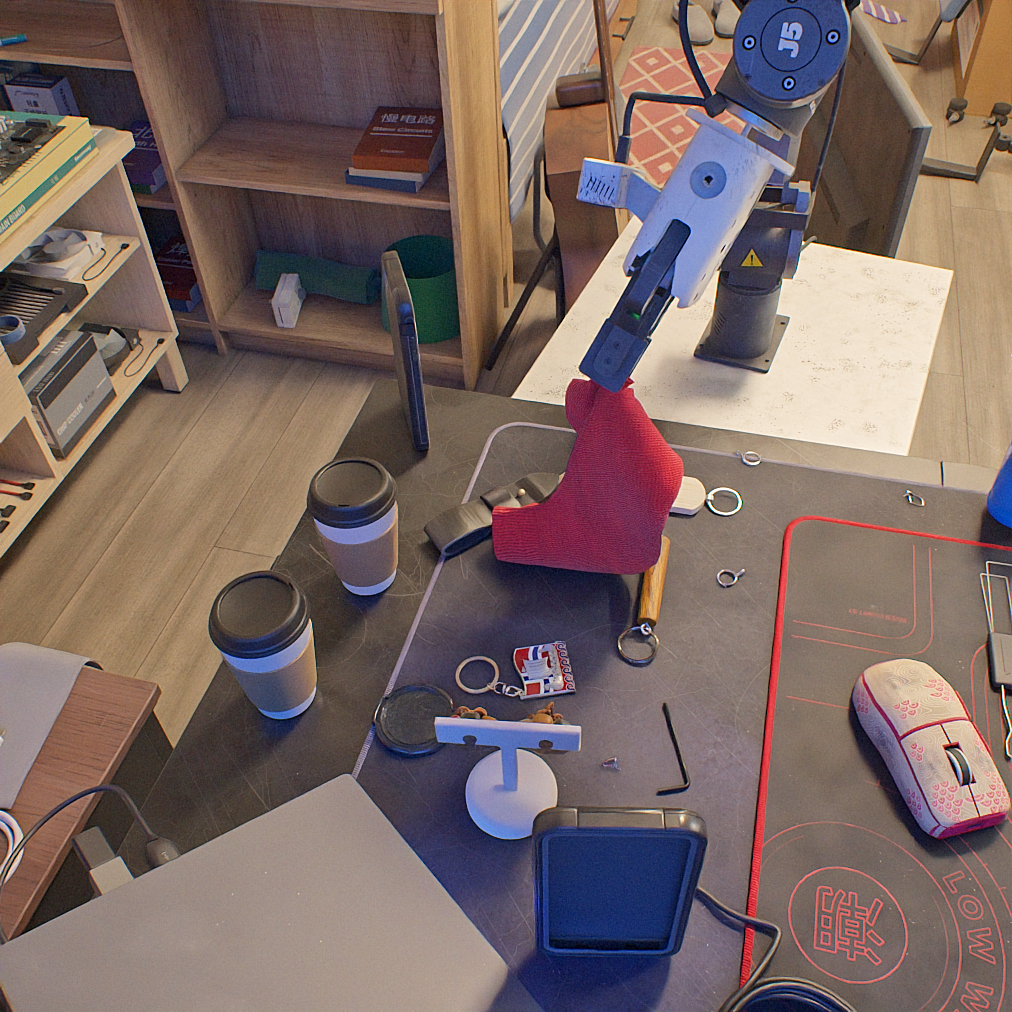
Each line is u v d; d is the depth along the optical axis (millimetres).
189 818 666
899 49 3174
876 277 1150
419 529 839
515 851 640
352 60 1920
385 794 670
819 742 684
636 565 763
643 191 627
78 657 810
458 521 817
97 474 1968
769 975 580
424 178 1848
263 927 550
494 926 608
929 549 799
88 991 503
